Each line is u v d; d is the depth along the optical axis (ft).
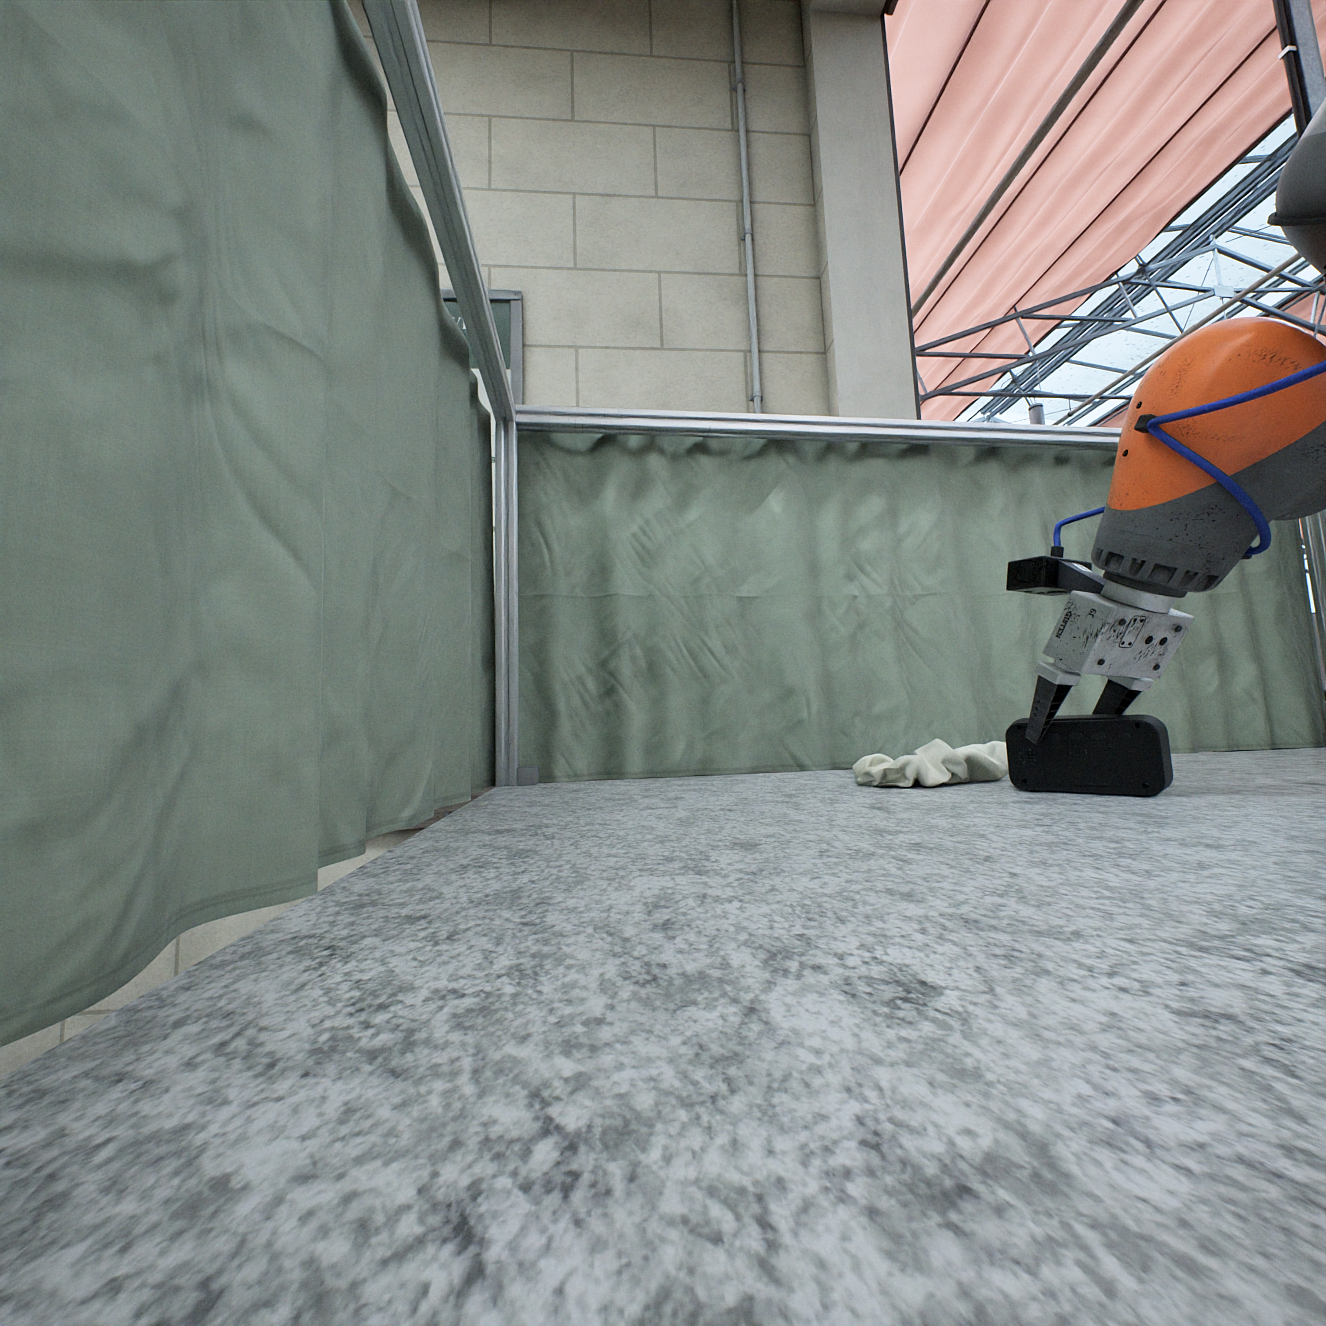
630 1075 0.424
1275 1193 0.300
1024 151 8.316
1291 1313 0.240
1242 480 1.391
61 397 0.555
